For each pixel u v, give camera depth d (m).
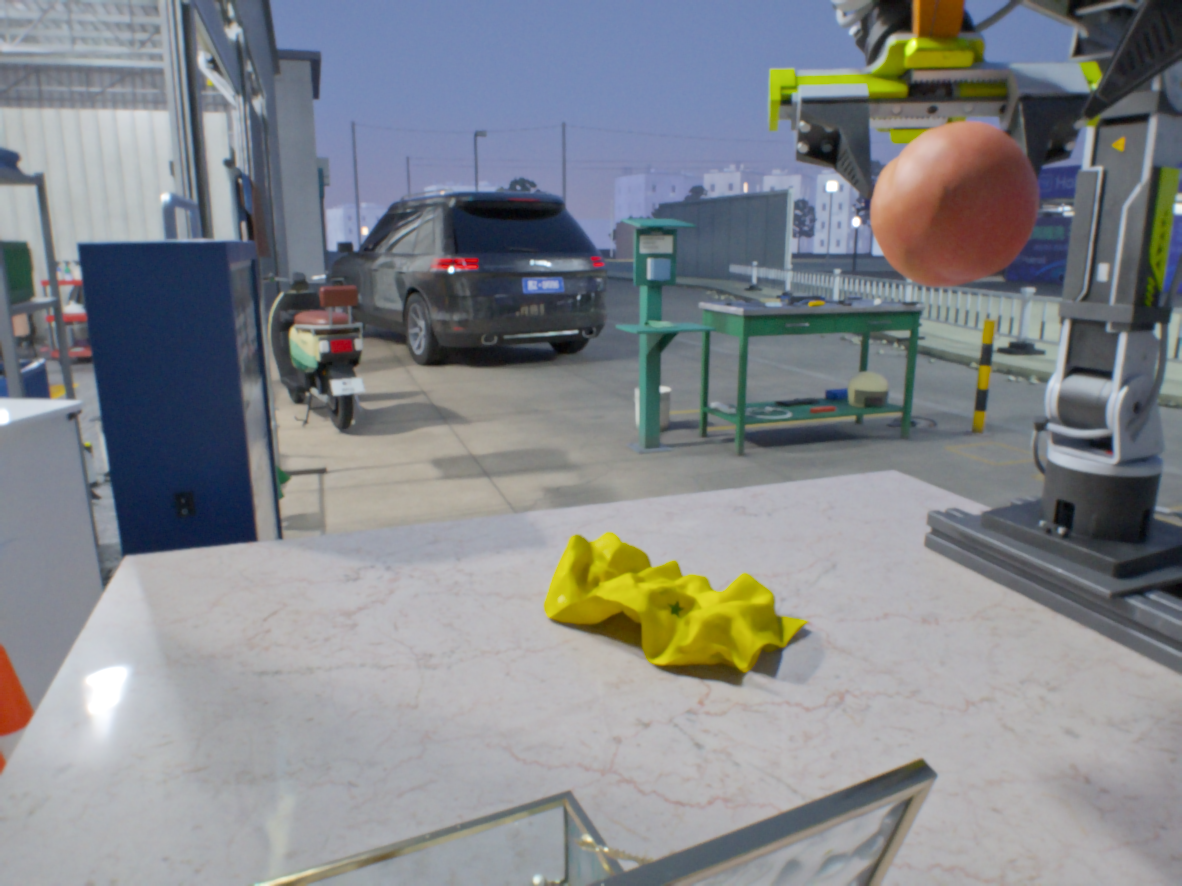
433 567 0.782
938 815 0.437
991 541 0.726
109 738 0.502
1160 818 0.428
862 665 0.598
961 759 0.485
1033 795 0.451
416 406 6.060
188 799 0.447
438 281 7.407
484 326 7.428
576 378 7.324
